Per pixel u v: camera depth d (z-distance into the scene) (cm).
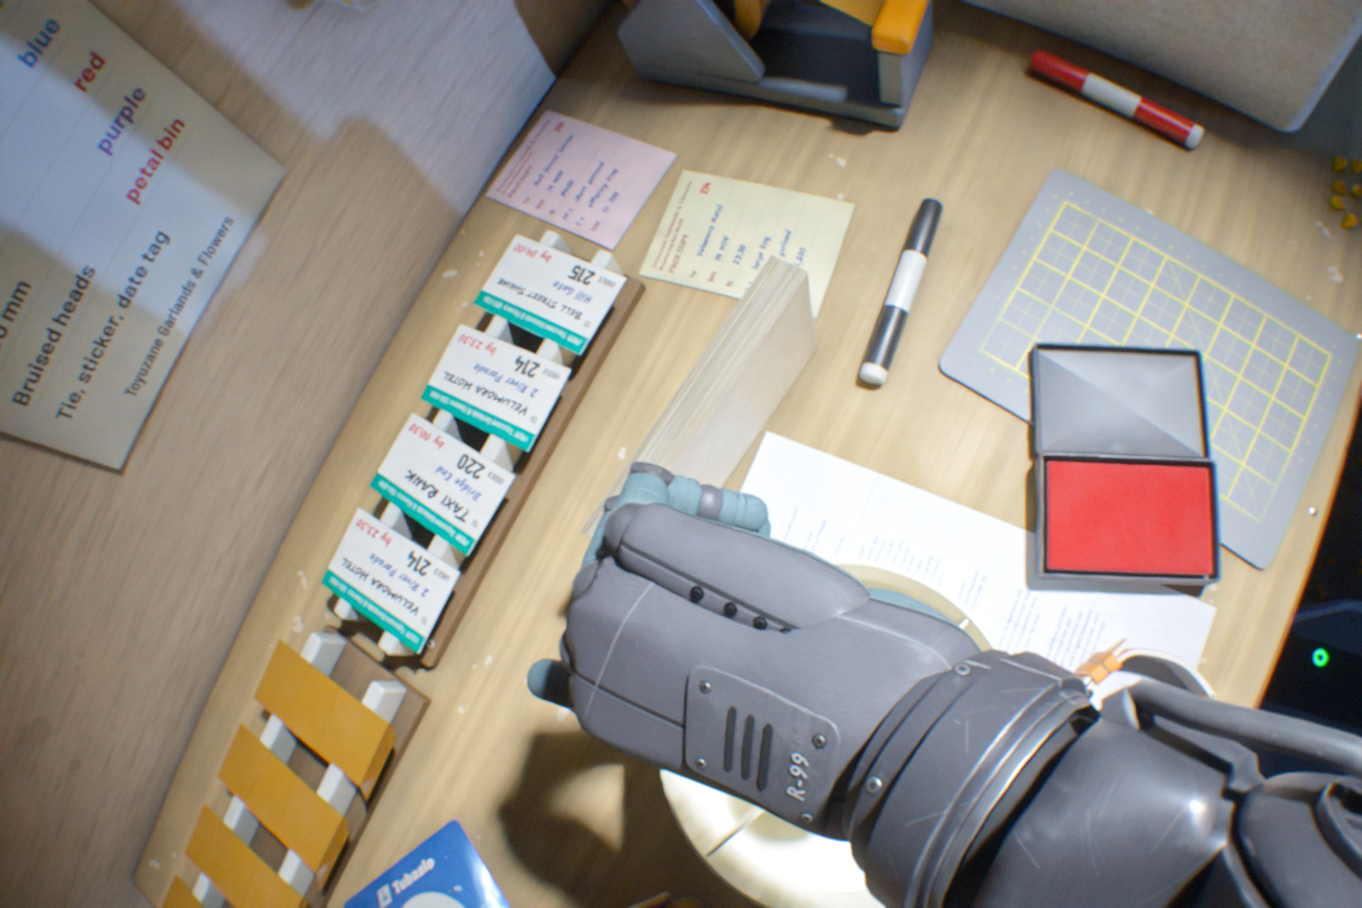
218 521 51.1
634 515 19.3
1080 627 41.1
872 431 47.1
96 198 33.2
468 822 48.4
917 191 49.7
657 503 19.7
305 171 44.7
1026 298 45.8
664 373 51.7
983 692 14.2
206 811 49.3
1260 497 39.2
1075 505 41.1
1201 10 39.1
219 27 34.8
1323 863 8.7
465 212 59.6
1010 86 49.6
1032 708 13.8
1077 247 45.5
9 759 40.9
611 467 51.2
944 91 50.9
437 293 58.4
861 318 48.8
